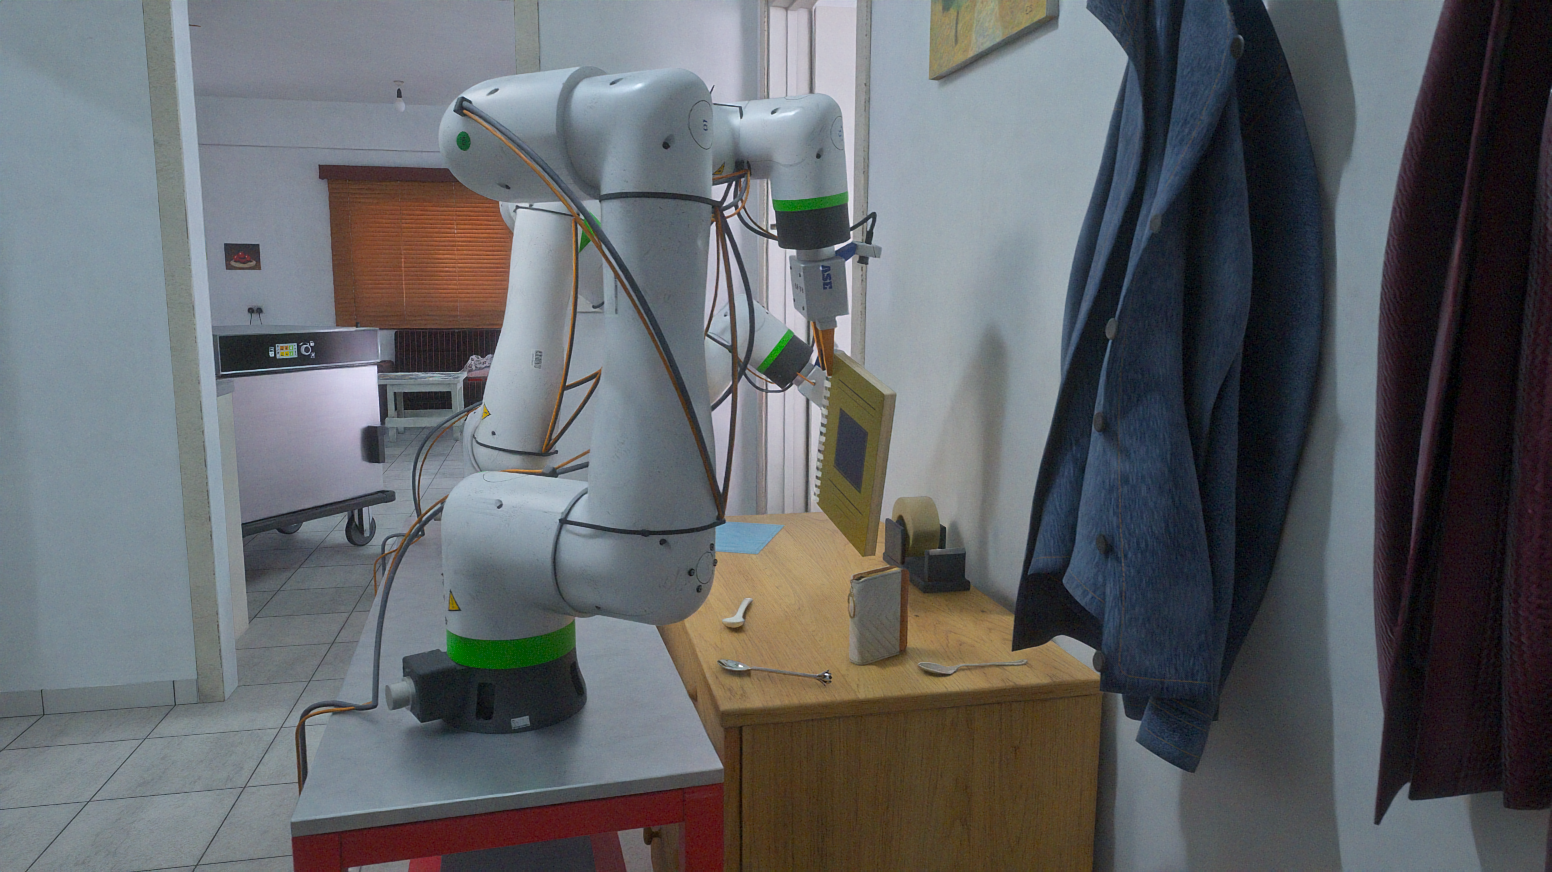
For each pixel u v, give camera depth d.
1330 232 0.831
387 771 0.930
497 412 1.554
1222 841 0.987
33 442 2.781
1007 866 1.175
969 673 1.171
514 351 1.552
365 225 9.313
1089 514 0.883
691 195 0.899
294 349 4.196
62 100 2.678
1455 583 0.561
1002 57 1.417
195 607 2.920
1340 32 0.815
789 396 3.021
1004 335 1.434
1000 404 1.452
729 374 1.884
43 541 2.822
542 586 0.960
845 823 1.122
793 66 2.883
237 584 3.505
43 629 2.854
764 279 2.986
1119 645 0.849
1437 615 0.563
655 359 0.905
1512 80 0.523
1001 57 1.420
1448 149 0.579
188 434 2.850
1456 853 0.729
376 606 1.410
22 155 2.677
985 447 1.506
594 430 0.938
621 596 0.926
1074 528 0.926
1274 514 0.883
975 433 1.541
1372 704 0.801
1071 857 1.192
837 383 1.406
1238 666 0.957
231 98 8.898
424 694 0.996
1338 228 0.822
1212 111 0.827
